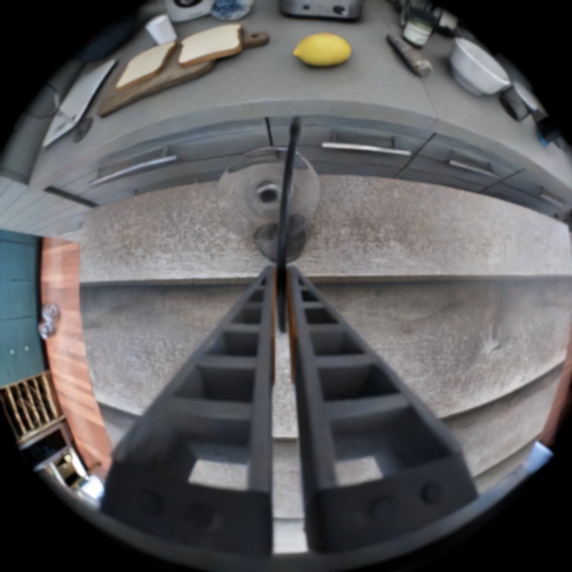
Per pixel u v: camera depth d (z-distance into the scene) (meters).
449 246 0.327
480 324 0.324
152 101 0.244
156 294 0.348
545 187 0.316
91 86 0.235
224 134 0.359
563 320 0.305
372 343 0.334
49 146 0.259
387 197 0.332
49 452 0.815
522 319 0.317
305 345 0.059
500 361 0.321
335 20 0.230
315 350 0.069
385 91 0.229
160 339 0.348
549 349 0.309
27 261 1.028
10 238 0.799
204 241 0.344
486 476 0.316
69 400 1.222
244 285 0.341
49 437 0.909
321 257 0.336
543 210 0.460
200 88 0.241
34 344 1.058
